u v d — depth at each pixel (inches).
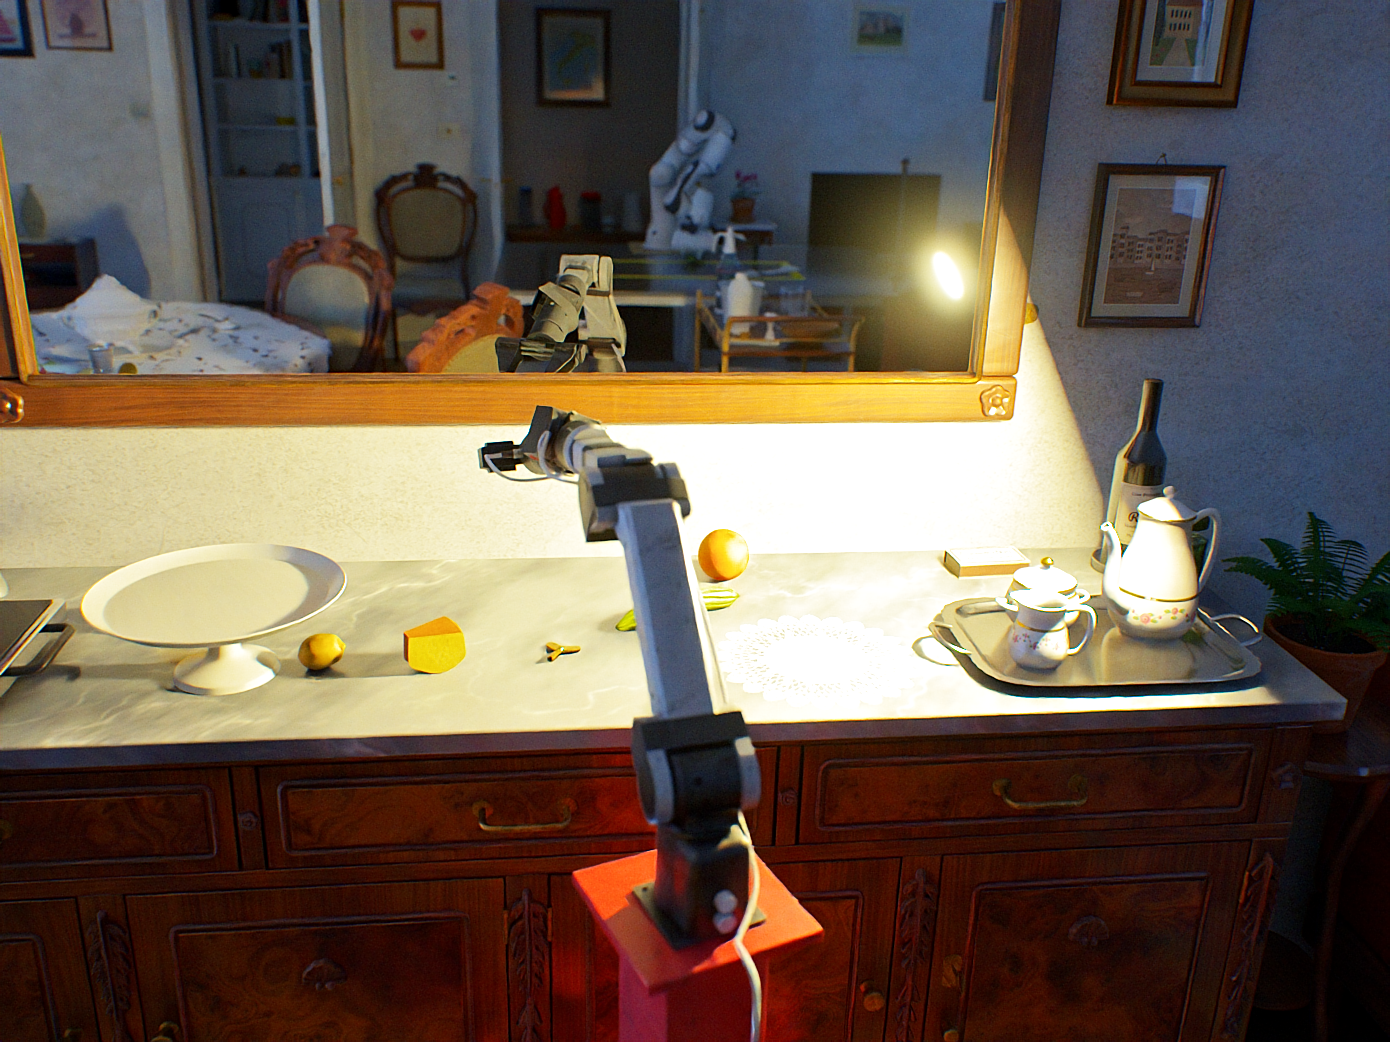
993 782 61.72
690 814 40.80
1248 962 67.37
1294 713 61.16
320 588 61.15
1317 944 77.54
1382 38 71.20
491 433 73.09
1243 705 60.67
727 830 41.57
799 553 77.58
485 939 61.62
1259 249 74.68
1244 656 64.18
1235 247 74.46
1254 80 71.18
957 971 64.37
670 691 41.98
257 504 72.92
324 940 60.37
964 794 61.78
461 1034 63.24
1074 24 68.97
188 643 54.12
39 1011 59.88
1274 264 75.11
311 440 71.99
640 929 41.98
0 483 70.77
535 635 65.68
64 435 70.27
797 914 42.93
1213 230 73.24
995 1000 66.54
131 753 54.71
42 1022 60.12
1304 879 91.73
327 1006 61.71
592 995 63.55
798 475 76.22
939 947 65.08
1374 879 81.70
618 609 69.04
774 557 76.85
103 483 71.45
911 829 62.32
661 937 41.63
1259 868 65.37
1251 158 72.72
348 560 74.75
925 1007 66.57
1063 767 61.91
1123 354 75.97
